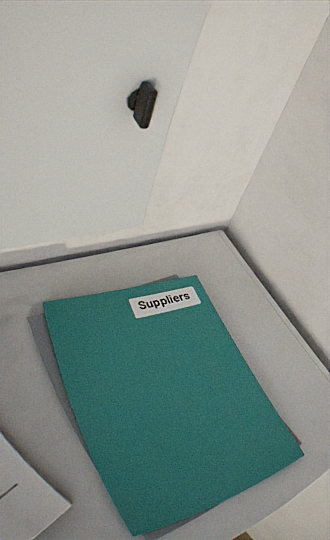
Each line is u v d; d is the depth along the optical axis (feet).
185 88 1.314
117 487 0.834
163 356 1.319
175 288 1.613
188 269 1.785
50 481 0.771
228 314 1.654
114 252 1.684
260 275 2.023
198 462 1.012
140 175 1.115
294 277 1.809
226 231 2.228
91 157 0.953
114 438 0.977
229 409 1.230
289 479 1.074
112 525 0.729
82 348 1.202
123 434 1.003
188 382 1.267
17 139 0.767
